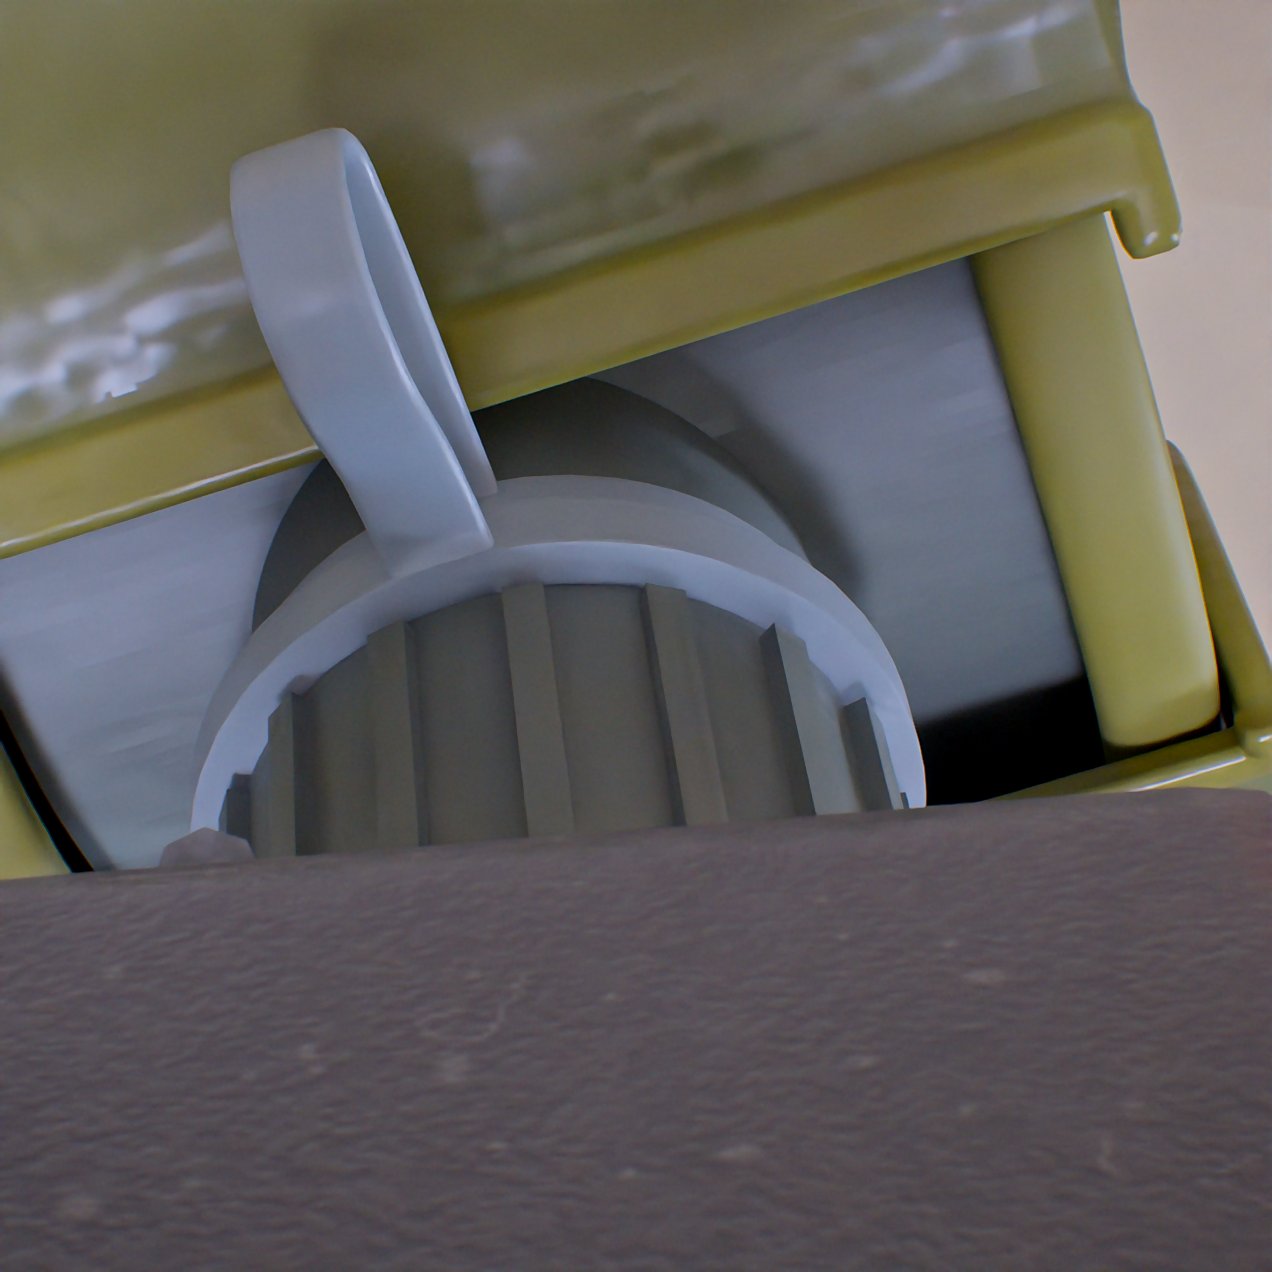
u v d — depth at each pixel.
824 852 0.059
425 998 0.055
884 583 0.225
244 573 0.221
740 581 0.198
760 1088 0.051
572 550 0.195
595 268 0.204
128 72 0.205
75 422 0.208
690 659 0.190
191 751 0.228
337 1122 0.051
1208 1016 0.052
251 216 0.179
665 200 0.203
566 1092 0.052
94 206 0.205
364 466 0.188
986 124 0.201
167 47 0.204
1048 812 0.061
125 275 0.206
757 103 0.201
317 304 0.178
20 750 0.250
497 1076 0.052
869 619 0.227
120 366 0.207
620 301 0.203
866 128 0.202
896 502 0.220
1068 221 0.201
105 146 0.205
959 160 0.201
